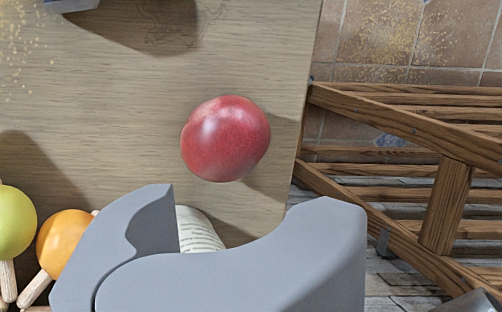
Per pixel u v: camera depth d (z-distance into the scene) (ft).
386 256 2.748
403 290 2.404
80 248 0.533
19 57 1.159
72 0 1.001
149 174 1.273
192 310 0.404
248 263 0.454
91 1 1.007
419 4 4.051
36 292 1.159
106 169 1.262
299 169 3.704
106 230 0.562
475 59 4.230
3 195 1.126
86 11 1.135
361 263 0.495
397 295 2.358
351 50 4.139
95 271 0.484
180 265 0.469
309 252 0.456
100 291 0.451
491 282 2.106
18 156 1.236
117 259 0.499
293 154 1.281
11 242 1.103
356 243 0.477
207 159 1.073
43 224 1.202
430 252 2.368
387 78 4.237
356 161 4.468
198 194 1.300
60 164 1.250
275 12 1.162
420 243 2.436
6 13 1.126
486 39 4.180
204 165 1.087
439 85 4.148
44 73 1.174
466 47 4.192
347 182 3.965
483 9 4.097
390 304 2.291
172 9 1.145
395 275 2.536
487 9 4.099
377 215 2.779
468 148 2.159
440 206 2.312
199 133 1.073
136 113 1.219
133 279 0.460
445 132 2.292
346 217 0.539
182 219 1.218
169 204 0.698
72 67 1.174
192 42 1.172
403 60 4.194
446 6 4.070
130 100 1.208
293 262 0.443
